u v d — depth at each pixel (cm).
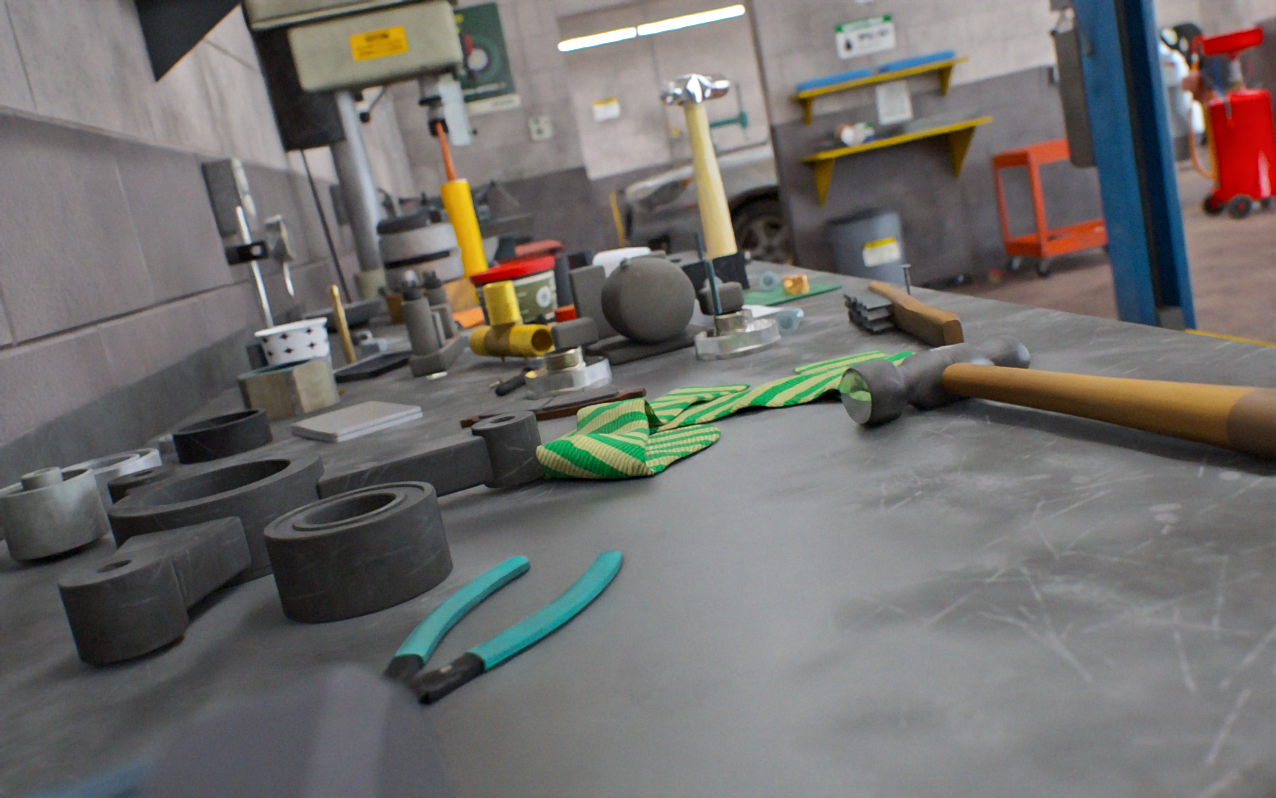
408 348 153.2
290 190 246.8
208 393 140.4
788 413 68.2
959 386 59.5
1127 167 367.4
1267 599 32.9
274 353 121.5
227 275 172.6
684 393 79.3
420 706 37.7
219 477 64.6
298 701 16.5
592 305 109.2
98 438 102.4
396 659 40.5
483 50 703.8
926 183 746.7
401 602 48.5
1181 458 46.1
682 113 1454.8
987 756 27.9
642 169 1459.2
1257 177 764.5
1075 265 718.6
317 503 53.4
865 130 725.8
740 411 71.5
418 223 193.0
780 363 84.9
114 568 49.9
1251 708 27.6
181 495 63.5
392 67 243.4
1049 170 754.7
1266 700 27.8
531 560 50.5
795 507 50.0
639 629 40.1
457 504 63.3
